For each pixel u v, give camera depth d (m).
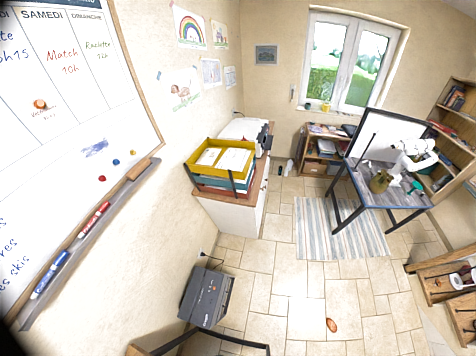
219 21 0.749
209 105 0.905
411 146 0.734
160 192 0.548
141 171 0.390
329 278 0.989
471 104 0.801
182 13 0.437
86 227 0.207
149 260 0.453
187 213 0.772
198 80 0.719
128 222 0.375
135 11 0.252
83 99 0.202
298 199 1.708
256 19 1.051
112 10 0.184
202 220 0.967
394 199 0.860
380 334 0.565
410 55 0.936
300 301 0.860
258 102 1.703
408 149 0.750
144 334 0.322
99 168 0.270
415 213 0.924
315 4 0.879
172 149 0.610
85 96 0.205
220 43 0.849
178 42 0.483
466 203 0.849
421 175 1.415
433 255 0.941
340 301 0.825
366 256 1.097
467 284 0.515
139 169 0.381
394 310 0.674
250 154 0.776
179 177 0.685
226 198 0.755
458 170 0.960
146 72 0.381
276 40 1.177
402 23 0.771
